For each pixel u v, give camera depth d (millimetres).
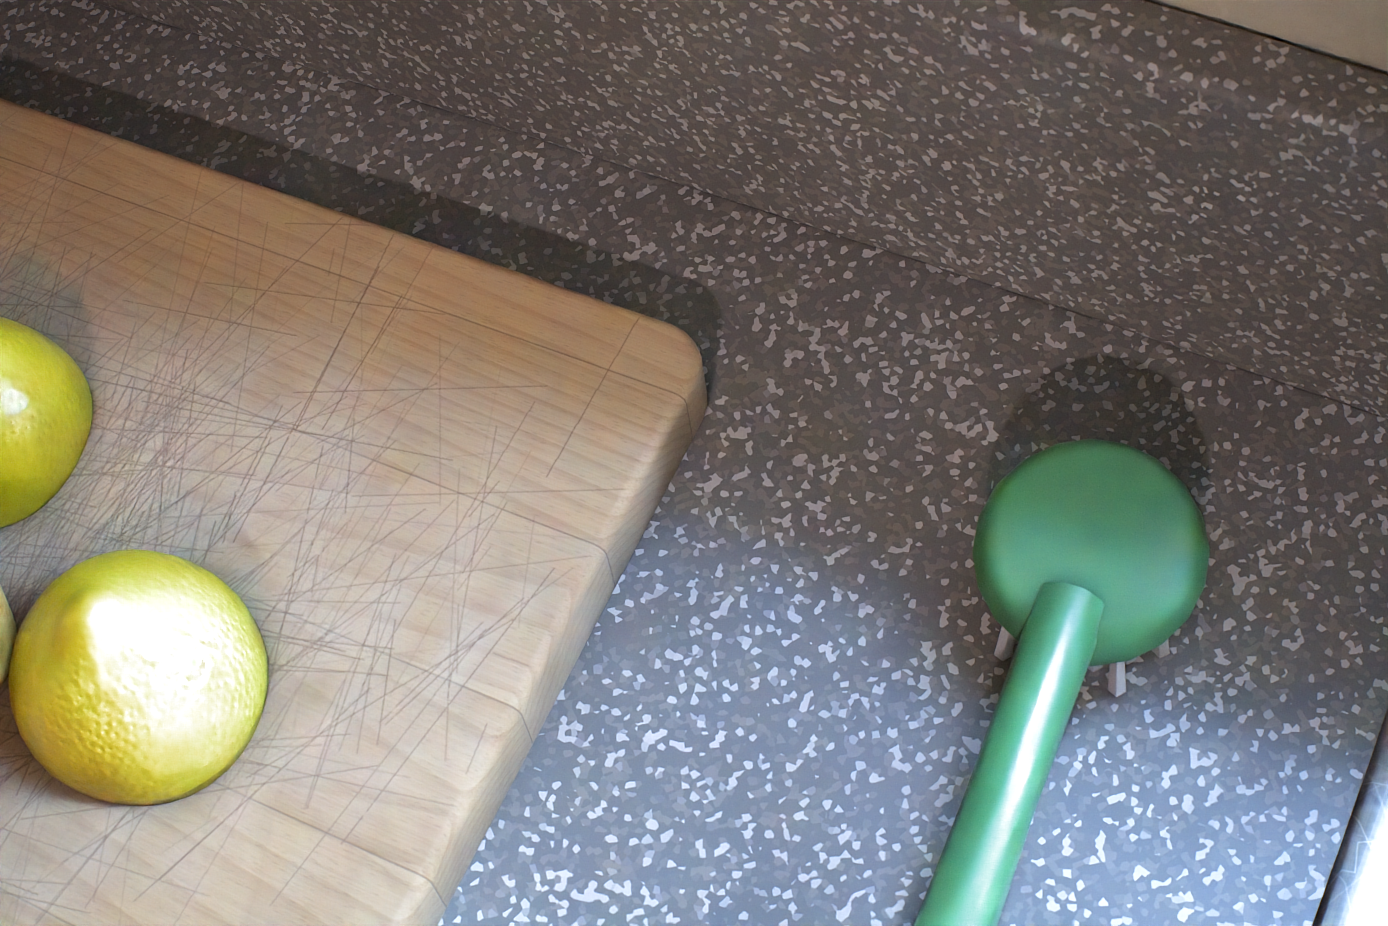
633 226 570
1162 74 455
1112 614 468
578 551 500
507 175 583
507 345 529
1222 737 484
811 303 553
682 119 548
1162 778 481
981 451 527
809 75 510
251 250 552
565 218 574
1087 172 493
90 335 544
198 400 531
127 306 547
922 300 550
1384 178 448
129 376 536
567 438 515
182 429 527
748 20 502
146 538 513
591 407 518
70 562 511
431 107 597
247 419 526
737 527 523
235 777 480
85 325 546
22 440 508
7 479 509
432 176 585
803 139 532
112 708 462
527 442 515
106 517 517
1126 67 458
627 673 507
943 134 505
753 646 508
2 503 513
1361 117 443
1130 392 531
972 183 516
